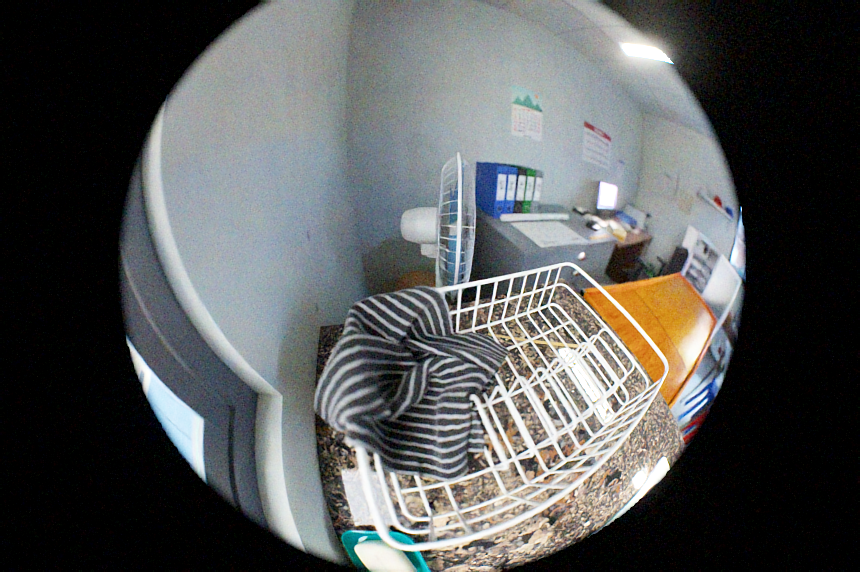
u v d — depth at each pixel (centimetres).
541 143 125.9
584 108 110.5
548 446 17.0
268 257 21.1
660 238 160.0
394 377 25.5
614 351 28.1
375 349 22.5
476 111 105.1
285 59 13.7
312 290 37.2
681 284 57.5
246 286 15.3
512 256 96.7
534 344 31.1
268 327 18.3
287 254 27.4
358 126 94.9
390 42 65.6
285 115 21.8
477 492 12.9
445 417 18.8
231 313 11.9
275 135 20.2
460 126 109.4
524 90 98.9
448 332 32.3
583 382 24.7
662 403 12.1
